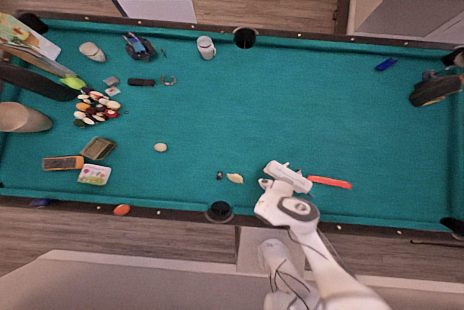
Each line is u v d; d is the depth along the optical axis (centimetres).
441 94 63.4
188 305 95.1
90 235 137.9
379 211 68.4
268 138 71.4
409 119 72.6
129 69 74.3
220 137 71.3
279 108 72.8
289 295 45.6
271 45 75.1
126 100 72.8
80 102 72.6
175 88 73.5
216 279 118.1
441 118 72.7
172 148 70.7
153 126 71.6
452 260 137.4
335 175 69.9
